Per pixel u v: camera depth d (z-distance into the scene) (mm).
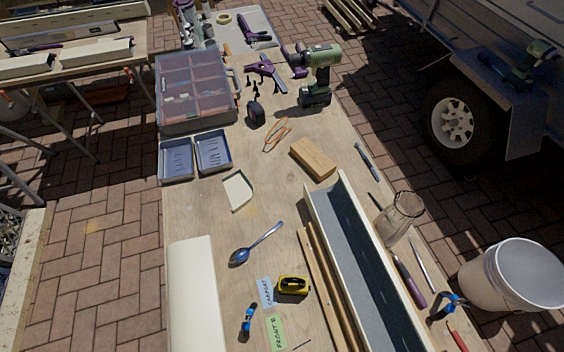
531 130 1357
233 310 633
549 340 1306
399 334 579
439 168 1892
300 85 1095
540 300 1208
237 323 617
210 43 1545
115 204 1786
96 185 1875
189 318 555
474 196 1761
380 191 806
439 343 587
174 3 1443
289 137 936
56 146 2090
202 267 621
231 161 839
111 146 2077
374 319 600
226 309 634
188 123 924
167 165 874
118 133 2152
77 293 1478
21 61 1288
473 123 1568
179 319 553
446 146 1821
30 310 1433
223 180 832
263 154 896
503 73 1419
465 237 1606
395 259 681
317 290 641
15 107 2214
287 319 620
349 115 2210
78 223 1714
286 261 694
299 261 694
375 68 2560
